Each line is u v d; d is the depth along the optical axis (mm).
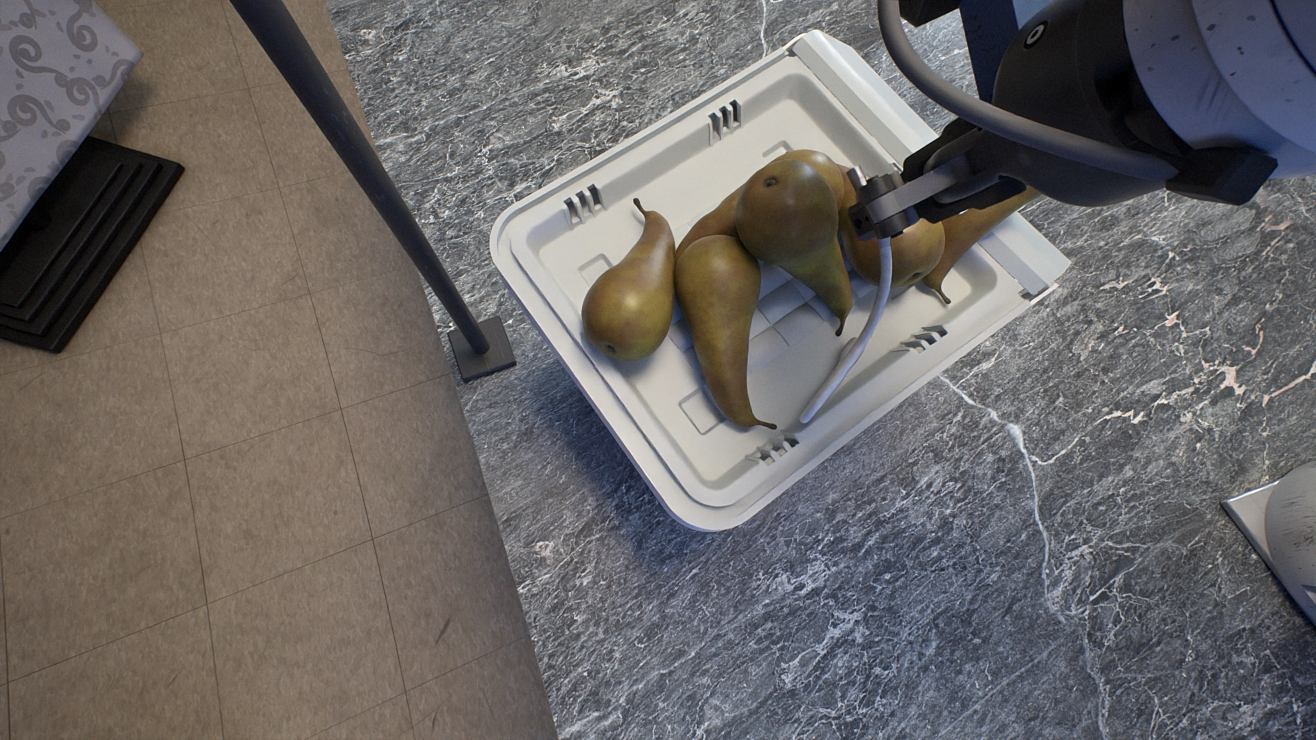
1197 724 602
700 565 614
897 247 403
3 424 1334
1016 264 447
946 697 592
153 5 1686
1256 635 630
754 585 611
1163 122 181
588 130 774
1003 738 585
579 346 418
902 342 444
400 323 1454
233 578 1262
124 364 1386
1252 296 749
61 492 1298
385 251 1511
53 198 1420
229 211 1518
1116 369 711
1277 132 159
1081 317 729
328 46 1689
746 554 620
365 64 782
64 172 1441
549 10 829
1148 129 183
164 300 1437
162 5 1688
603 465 640
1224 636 628
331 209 1538
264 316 1439
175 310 1431
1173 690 609
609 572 606
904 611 613
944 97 196
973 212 422
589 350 409
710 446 413
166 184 1503
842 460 658
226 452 1338
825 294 427
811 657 594
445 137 757
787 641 597
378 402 1391
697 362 428
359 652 1232
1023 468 668
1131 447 683
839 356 430
